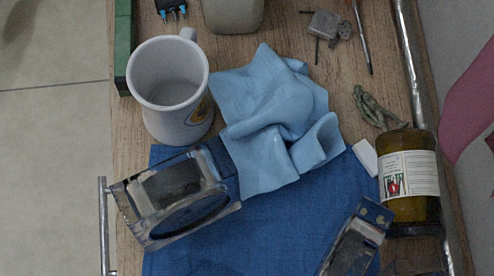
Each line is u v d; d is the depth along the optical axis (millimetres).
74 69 1772
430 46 883
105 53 1787
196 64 784
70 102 1741
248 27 882
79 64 1777
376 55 891
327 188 827
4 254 1611
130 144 851
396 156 770
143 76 793
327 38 892
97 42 1798
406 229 747
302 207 822
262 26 906
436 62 865
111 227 1632
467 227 812
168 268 798
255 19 868
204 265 799
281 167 795
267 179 812
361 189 828
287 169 793
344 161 832
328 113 807
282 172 796
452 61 805
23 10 1831
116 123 860
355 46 896
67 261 1605
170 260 801
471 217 794
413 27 883
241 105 820
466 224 815
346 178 827
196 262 800
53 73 1768
